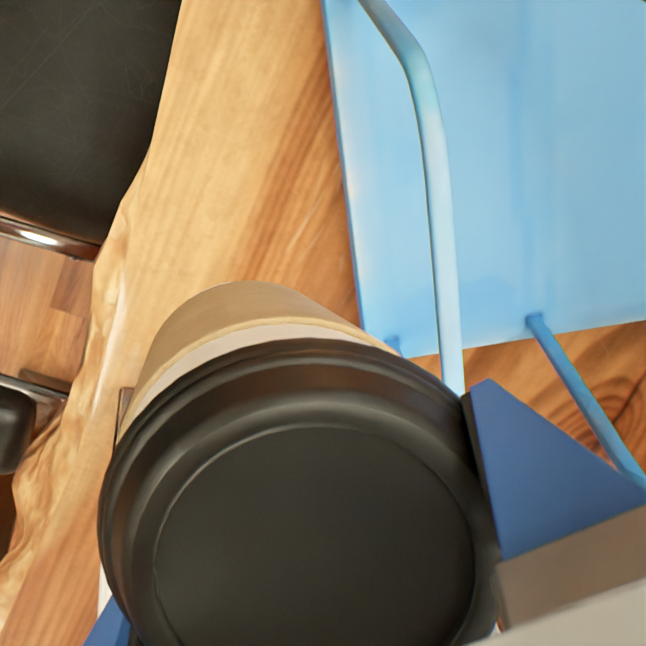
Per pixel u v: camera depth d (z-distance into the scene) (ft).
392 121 1.137
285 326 0.521
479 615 0.448
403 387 0.445
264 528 0.457
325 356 0.450
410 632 0.462
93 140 2.110
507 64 1.083
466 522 0.442
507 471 0.389
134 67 2.000
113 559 0.490
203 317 0.598
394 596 0.458
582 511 0.342
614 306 1.232
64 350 4.432
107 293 1.394
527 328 1.267
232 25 1.155
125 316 1.404
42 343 4.426
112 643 0.523
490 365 1.370
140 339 1.423
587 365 1.349
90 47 1.990
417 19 1.070
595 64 1.071
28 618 1.806
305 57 1.164
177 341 0.577
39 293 4.277
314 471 0.446
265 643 0.474
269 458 0.447
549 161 1.138
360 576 0.458
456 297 0.784
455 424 0.446
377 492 0.445
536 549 0.330
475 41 1.074
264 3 1.136
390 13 0.849
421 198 1.185
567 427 1.411
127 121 2.072
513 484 0.381
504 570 0.334
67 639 1.824
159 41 1.961
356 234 1.223
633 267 1.199
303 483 0.448
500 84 1.097
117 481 0.481
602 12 1.040
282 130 1.219
